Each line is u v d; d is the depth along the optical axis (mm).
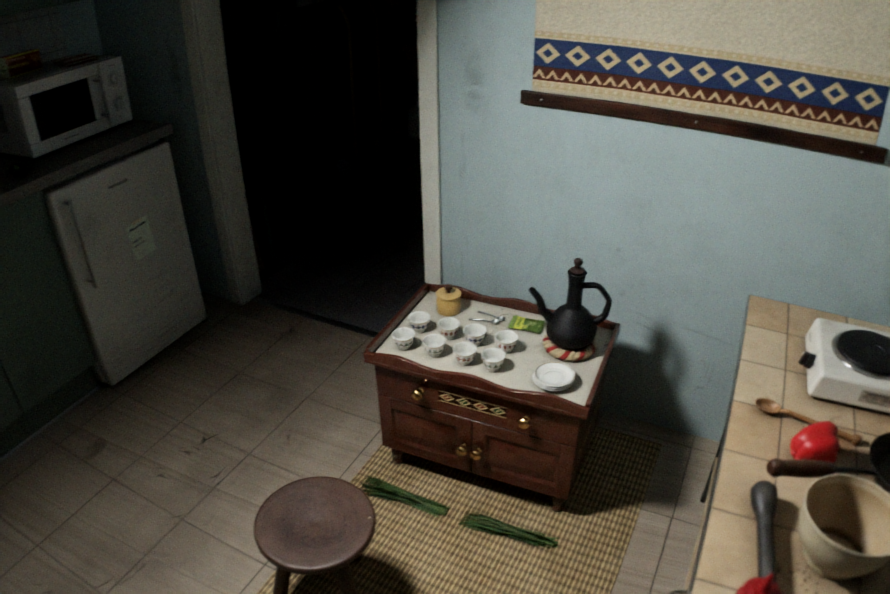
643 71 1667
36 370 2034
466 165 2059
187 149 2604
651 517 1856
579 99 1773
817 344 1278
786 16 1435
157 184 2324
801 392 1241
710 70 1584
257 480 2000
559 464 1755
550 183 1959
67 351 2143
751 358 1346
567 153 1887
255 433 2188
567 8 1672
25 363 1987
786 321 1467
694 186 1760
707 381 2035
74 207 2010
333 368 2509
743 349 1375
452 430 1865
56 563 1671
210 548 1760
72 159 2002
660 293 1966
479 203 2105
